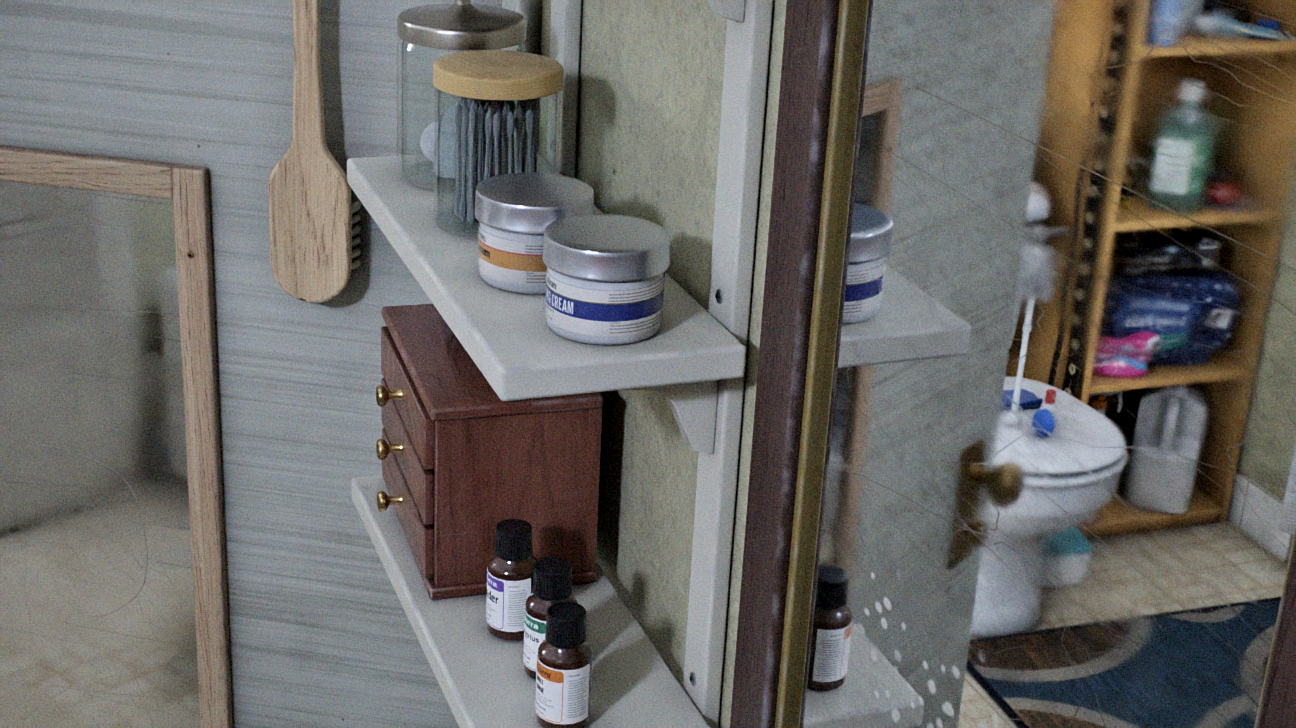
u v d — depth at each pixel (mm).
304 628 1520
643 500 1120
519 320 930
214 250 1407
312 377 1431
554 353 892
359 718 1543
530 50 1233
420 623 1098
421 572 1142
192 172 1372
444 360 1142
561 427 1104
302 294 1361
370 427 1437
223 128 1368
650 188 1060
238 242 1400
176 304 1424
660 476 1088
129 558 1522
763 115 894
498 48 1096
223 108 1362
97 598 1543
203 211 1382
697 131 983
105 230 1412
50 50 1372
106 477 1496
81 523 1518
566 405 1096
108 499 1504
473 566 1123
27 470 1509
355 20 1316
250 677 1550
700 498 995
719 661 1012
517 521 1072
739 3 877
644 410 1104
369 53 1323
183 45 1349
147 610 1538
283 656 1535
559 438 1106
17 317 1457
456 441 1087
